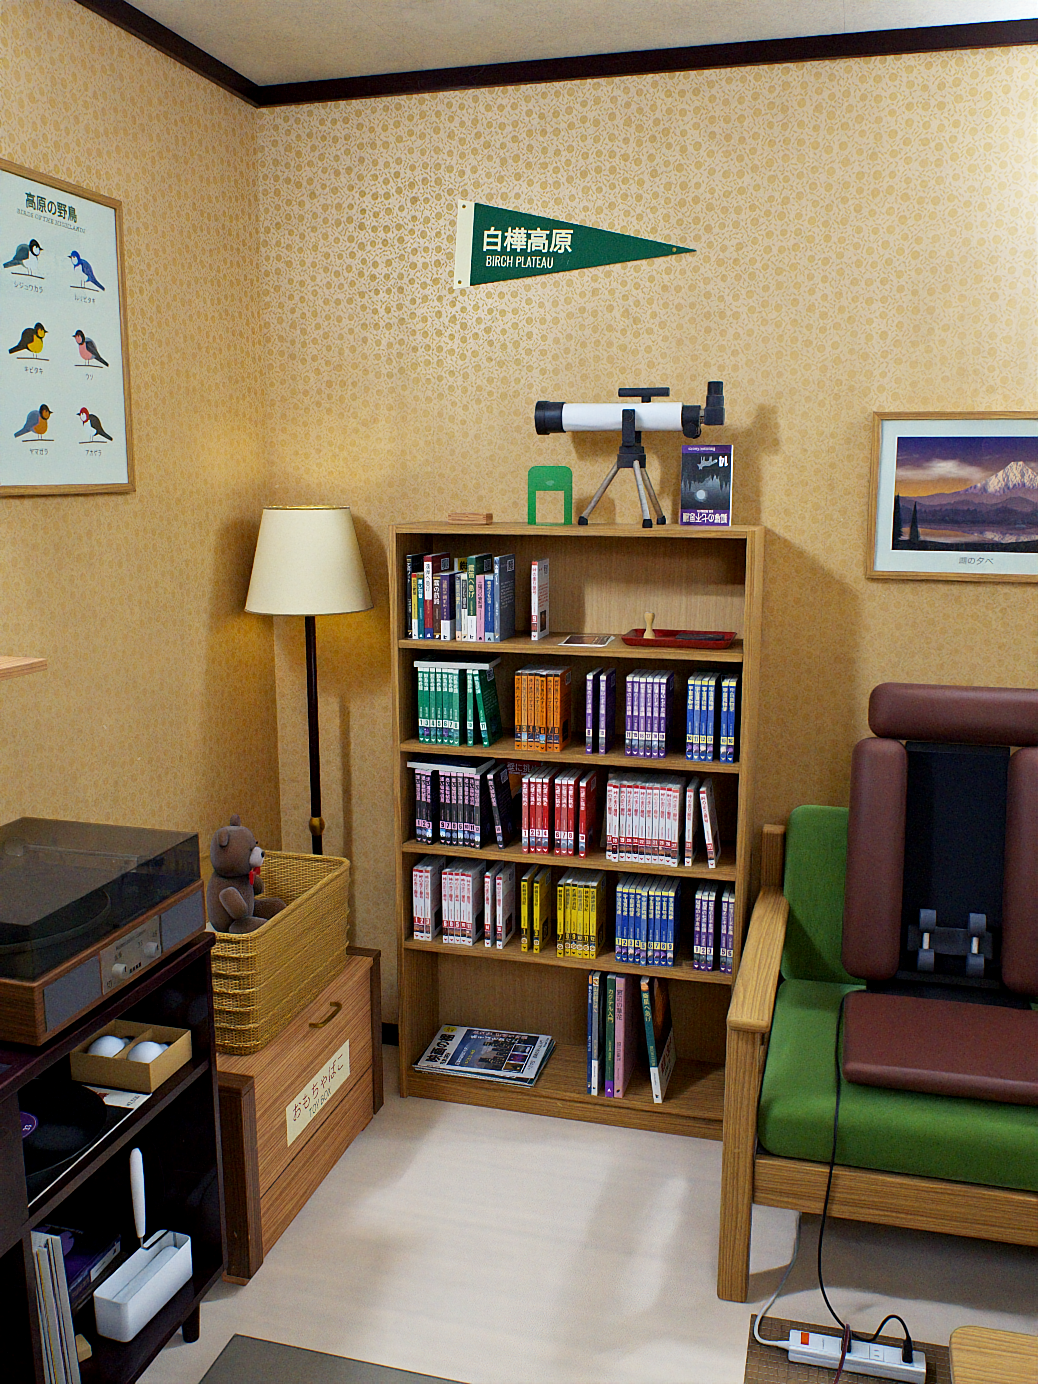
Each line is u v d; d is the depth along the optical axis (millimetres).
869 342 2552
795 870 2606
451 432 2833
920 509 2569
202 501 2683
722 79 2539
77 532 2255
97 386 2266
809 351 2588
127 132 2338
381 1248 2324
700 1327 2107
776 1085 2153
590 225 2665
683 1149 2669
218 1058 2220
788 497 2653
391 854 3067
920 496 2565
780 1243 2339
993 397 2506
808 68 2490
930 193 2470
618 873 2771
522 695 2652
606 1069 2740
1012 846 2376
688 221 2608
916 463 2555
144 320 2429
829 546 2648
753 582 2454
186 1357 2029
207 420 2686
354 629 2987
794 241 2557
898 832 2423
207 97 2612
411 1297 2184
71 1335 1697
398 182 2763
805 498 2644
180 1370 1999
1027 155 2410
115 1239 2060
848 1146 2068
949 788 2485
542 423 2602
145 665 2497
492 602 2643
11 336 2028
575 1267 2269
